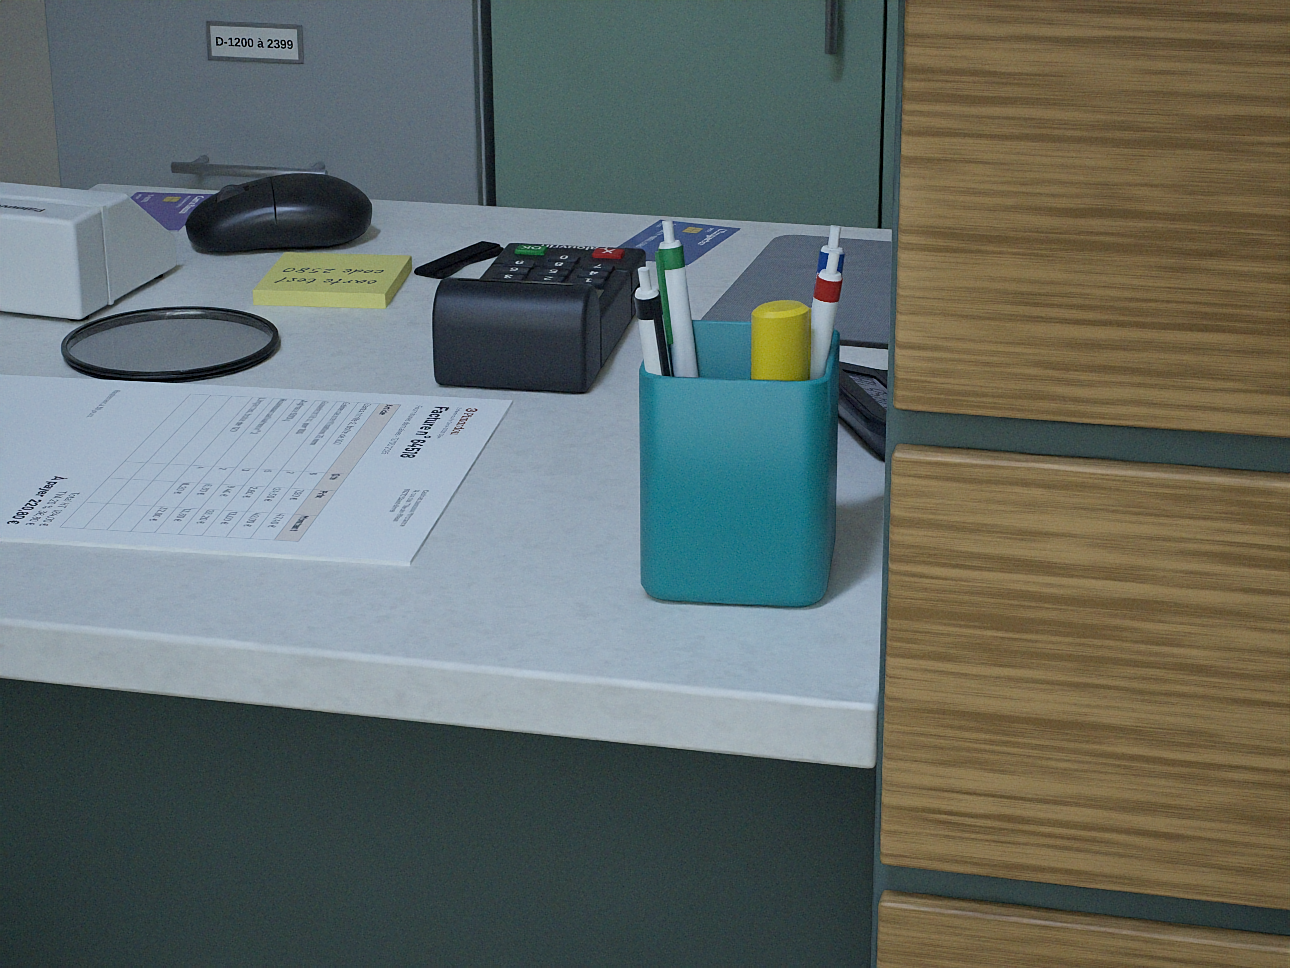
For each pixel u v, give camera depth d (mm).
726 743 1028
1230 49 876
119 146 2780
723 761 1374
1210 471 936
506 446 1273
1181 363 918
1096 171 902
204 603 1102
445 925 1452
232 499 1206
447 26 2646
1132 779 979
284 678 1066
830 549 1109
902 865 1015
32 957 1528
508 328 1333
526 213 1663
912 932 1024
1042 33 889
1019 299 924
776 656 1049
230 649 1067
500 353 1338
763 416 1060
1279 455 934
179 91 2741
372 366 1387
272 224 1571
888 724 995
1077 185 905
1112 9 881
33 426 1299
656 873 1408
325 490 1216
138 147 2775
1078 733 978
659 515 1082
